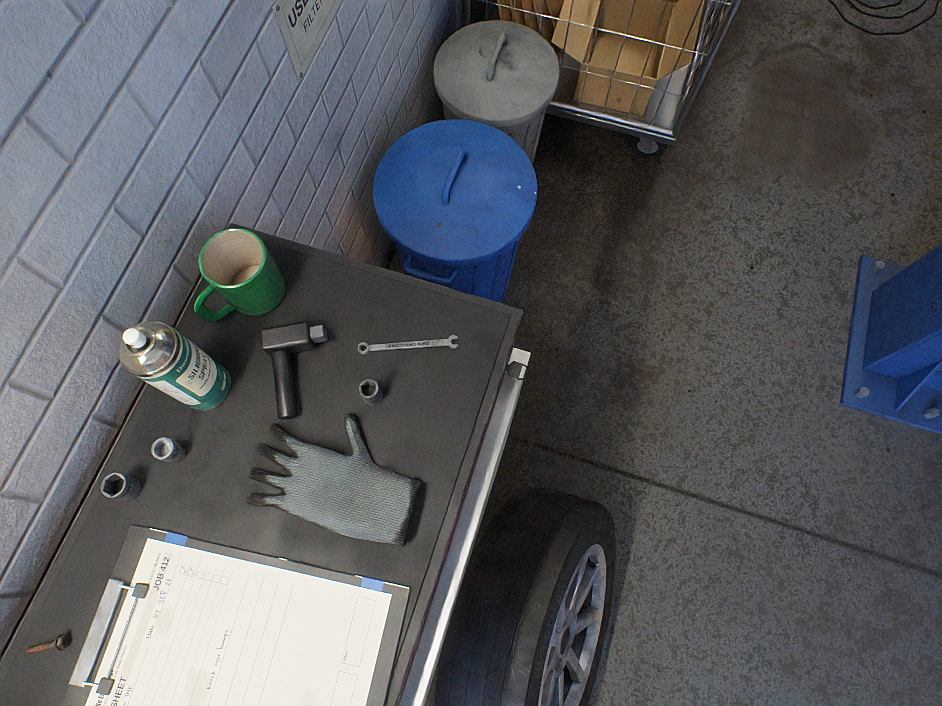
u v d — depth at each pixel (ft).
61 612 2.332
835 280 6.300
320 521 2.326
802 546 5.456
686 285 6.291
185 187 2.753
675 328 6.137
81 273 2.311
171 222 2.730
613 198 6.632
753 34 7.360
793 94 7.066
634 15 6.315
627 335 6.116
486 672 3.483
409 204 4.416
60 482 2.540
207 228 3.010
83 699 2.225
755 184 6.679
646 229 6.506
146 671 2.250
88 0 1.997
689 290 6.272
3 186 1.901
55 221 2.127
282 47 3.181
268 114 3.239
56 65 1.954
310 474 2.383
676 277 6.321
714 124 6.940
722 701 5.064
